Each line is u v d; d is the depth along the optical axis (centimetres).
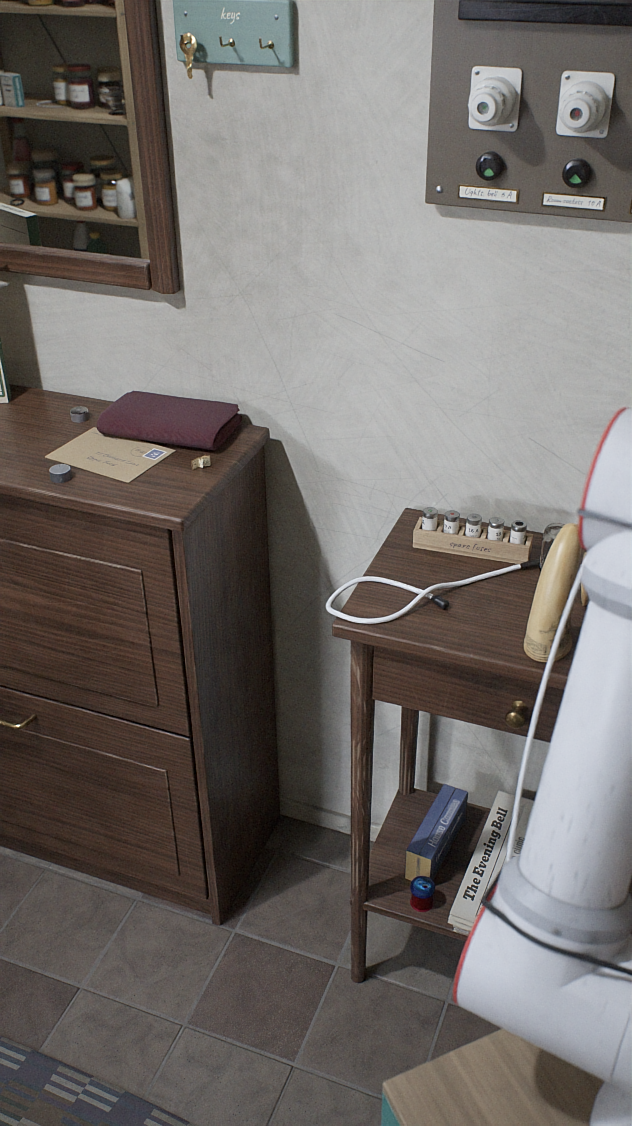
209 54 141.6
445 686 142.0
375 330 155.5
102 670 169.8
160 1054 176.5
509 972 87.5
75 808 192.9
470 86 131.0
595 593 81.4
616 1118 90.7
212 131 148.6
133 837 191.0
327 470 171.7
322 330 158.7
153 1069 174.3
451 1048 176.9
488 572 151.8
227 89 144.7
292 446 171.7
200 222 156.7
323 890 204.1
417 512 165.8
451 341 152.1
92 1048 177.5
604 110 124.5
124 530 152.3
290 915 199.4
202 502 150.4
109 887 205.3
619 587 79.3
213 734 175.0
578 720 83.6
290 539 182.1
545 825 86.3
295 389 165.9
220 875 191.7
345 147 142.9
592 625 83.0
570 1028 85.2
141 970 189.9
